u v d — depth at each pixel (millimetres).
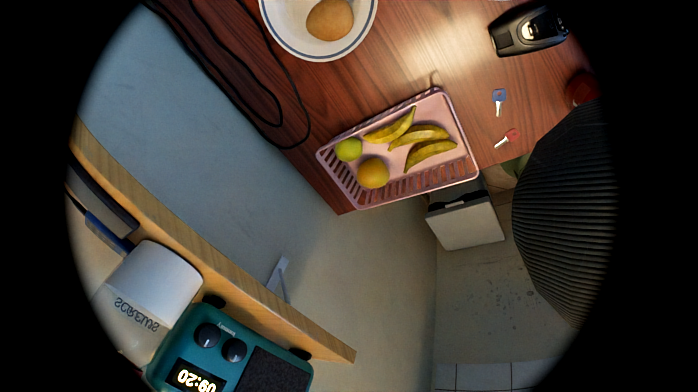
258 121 558
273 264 509
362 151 496
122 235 233
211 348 257
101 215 218
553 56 321
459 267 1166
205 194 441
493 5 307
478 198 986
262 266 487
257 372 283
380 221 932
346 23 353
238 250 458
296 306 518
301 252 579
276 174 595
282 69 455
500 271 1022
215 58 480
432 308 1058
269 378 290
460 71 381
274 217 550
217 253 244
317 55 410
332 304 602
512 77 362
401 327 813
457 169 458
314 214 656
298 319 294
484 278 1046
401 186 523
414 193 488
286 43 408
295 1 373
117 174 192
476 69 372
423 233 1251
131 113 372
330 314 586
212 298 293
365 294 718
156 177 380
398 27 365
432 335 979
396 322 799
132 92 380
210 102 508
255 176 544
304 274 565
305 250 591
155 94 415
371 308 719
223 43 454
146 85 404
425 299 1029
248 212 502
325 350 322
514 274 972
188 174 426
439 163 498
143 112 389
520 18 287
